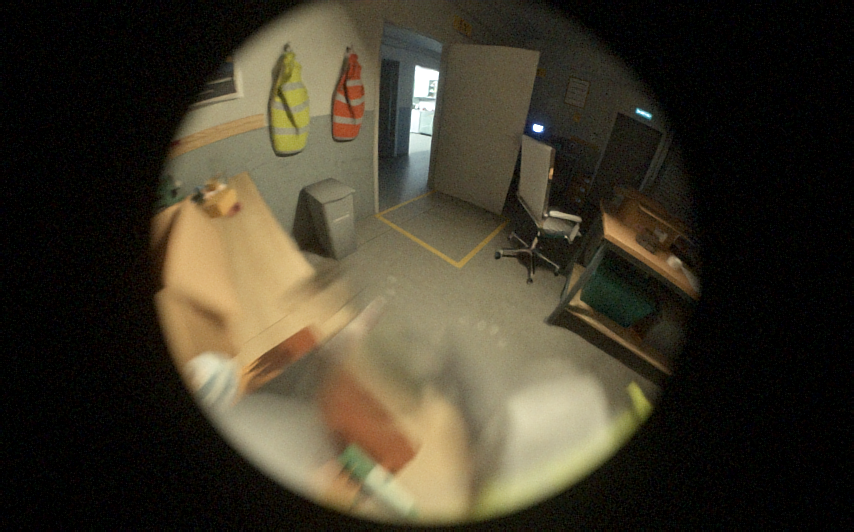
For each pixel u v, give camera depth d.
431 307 1.462
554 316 1.325
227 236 0.498
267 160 1.165
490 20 1.818
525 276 1.784
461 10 1.441
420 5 1.166
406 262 1.792
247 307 0.336
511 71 1.590
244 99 0.804
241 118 0.852
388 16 1.080
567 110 2.960
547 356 1.181
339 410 0.235
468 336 1.300
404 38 2.505
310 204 1.509
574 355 1.171
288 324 0.331
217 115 0.721
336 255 1.666
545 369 1.107
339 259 1.714
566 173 3.613
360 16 0.956
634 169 2.697
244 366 0.244
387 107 3.582
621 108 2.225
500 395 0.053
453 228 2.263
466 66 1.800
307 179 1.518
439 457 0.198
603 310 1.201
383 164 3.791
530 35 2.379
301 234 1.722
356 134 1.582
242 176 0.918
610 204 1.260
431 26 1.408
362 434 0.213
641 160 2.516
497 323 1.390
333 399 0.246
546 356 1.181
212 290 0.224
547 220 1.615
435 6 1.256
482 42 2.008
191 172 0.744
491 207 2.629
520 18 1.870
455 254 1.933
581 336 1.294
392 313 1.391
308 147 1.377
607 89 2.197
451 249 1.983
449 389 0.074
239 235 0.509
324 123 1.365
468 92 1.982
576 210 3.220
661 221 0.714
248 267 0.419
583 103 2.670
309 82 1.072
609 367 1.059
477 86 1.885
